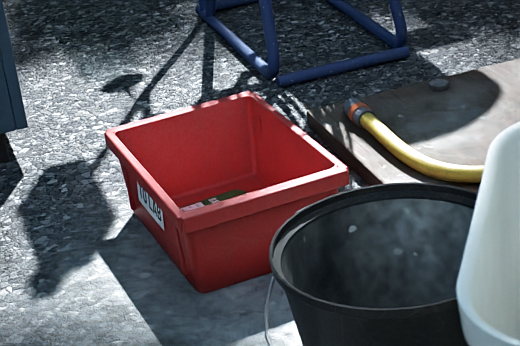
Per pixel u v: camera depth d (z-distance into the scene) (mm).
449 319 1198
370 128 1939
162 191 1649
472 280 690
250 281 1673
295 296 1228
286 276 1316
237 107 1903
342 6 2549
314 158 1723
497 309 783
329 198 1388
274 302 1620
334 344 1237
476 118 1978
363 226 1404
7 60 2014
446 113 2007
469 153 1872
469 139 1914
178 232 1639
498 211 801
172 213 1596
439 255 1403
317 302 1205
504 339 628
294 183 1627
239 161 1933
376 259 1418
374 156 1899
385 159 1885
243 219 1629
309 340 1272
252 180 1931
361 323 1200
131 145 1855
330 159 1678
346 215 1395
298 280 1352
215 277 1650
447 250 1395
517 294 875
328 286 1398
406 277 1424
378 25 2417
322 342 1250
